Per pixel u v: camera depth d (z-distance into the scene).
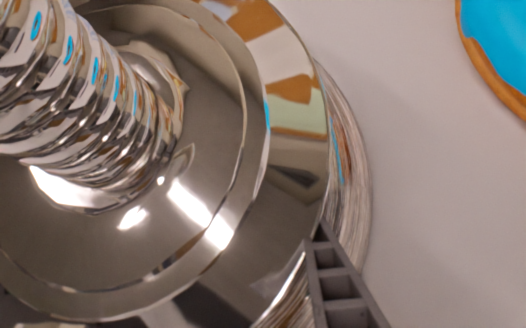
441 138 0.183
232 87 0.128
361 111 0.194
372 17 0.212
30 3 0.076
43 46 0.079
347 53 0.207
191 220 0.114
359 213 0.165
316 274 0.104
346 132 0.175
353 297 0.102
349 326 0.095
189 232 0.113
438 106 0.189
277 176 0.120
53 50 0.082
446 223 0.170
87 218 0.117
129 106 0.110
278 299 0.111
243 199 0.116
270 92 0.129
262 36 0.139
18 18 0.074
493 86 0.176
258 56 0.135
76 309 0.112
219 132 0.122
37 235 0.119
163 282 0.111
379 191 0.179
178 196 0.116
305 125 0.127
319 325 0.091
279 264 0.113
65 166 0.102
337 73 0.204
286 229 0.116
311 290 0.100
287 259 0.114
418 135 0.185
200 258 0.112
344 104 0.185
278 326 0.146
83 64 0.092
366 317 0.095
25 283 0.117
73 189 0.120
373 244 0.171
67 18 0.087
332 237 0.115
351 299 0.096
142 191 0.117
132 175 0.119
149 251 0.113
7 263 0.120
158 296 0.110
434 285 0.162
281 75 0.133
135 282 0.111
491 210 0.169
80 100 0.091
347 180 0.165
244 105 0.126
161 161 0.119
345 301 0.096
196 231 0.113
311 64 0.136
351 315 0.095
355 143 0.176
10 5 0.072
